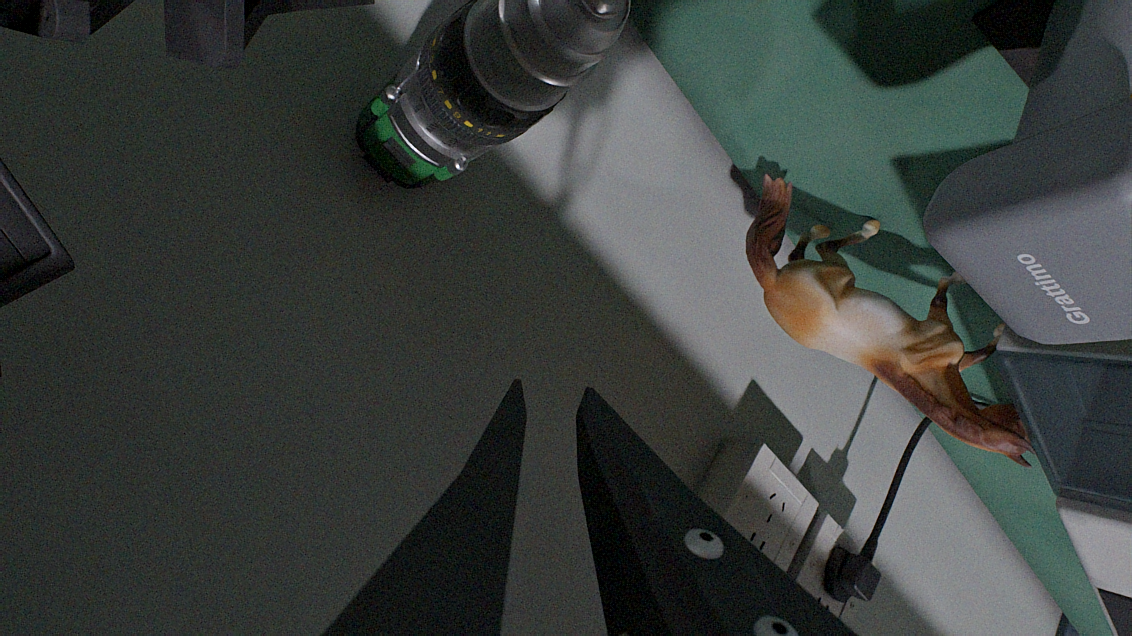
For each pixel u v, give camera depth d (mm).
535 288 451
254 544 355
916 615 679
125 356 327
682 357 519
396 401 398
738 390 551
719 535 105
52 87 315
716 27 444
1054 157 202
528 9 221
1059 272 206
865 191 480
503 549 92
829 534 543
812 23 402
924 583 688
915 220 475
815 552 533
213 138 350
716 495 503
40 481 308
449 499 100
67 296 316
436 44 267
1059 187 191
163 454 334
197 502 342
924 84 391
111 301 325
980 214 214
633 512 115
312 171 376
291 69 372
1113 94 247
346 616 76
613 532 123
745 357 556
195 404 342
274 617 359
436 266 414
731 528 107
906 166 443
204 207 347
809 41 413
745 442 554
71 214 317
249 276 357
